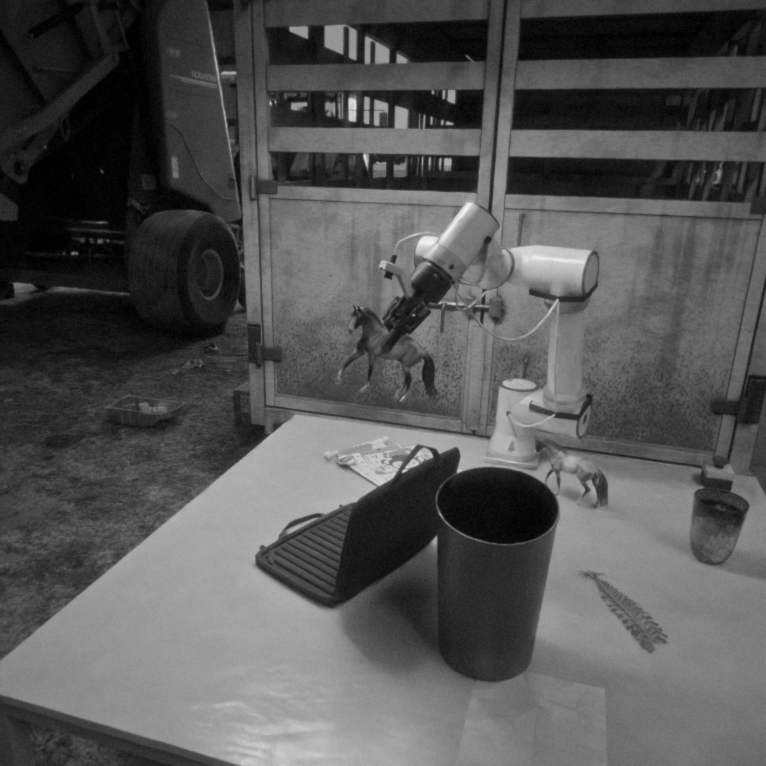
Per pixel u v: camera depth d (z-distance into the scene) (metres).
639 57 6.264
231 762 0.951
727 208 2.188
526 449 1.901
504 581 1.001
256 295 2.810
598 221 2.327
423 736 1.001
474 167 6.485
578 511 1.667
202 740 0.984
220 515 1.606
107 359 5.275
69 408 4.236
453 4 2.261
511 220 2.415
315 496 1.708
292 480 1.791
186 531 1.534
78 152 6.668
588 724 1.029
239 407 4.036
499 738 1.000
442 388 2.693
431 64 2.339
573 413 1.779
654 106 5.832
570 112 6.047
